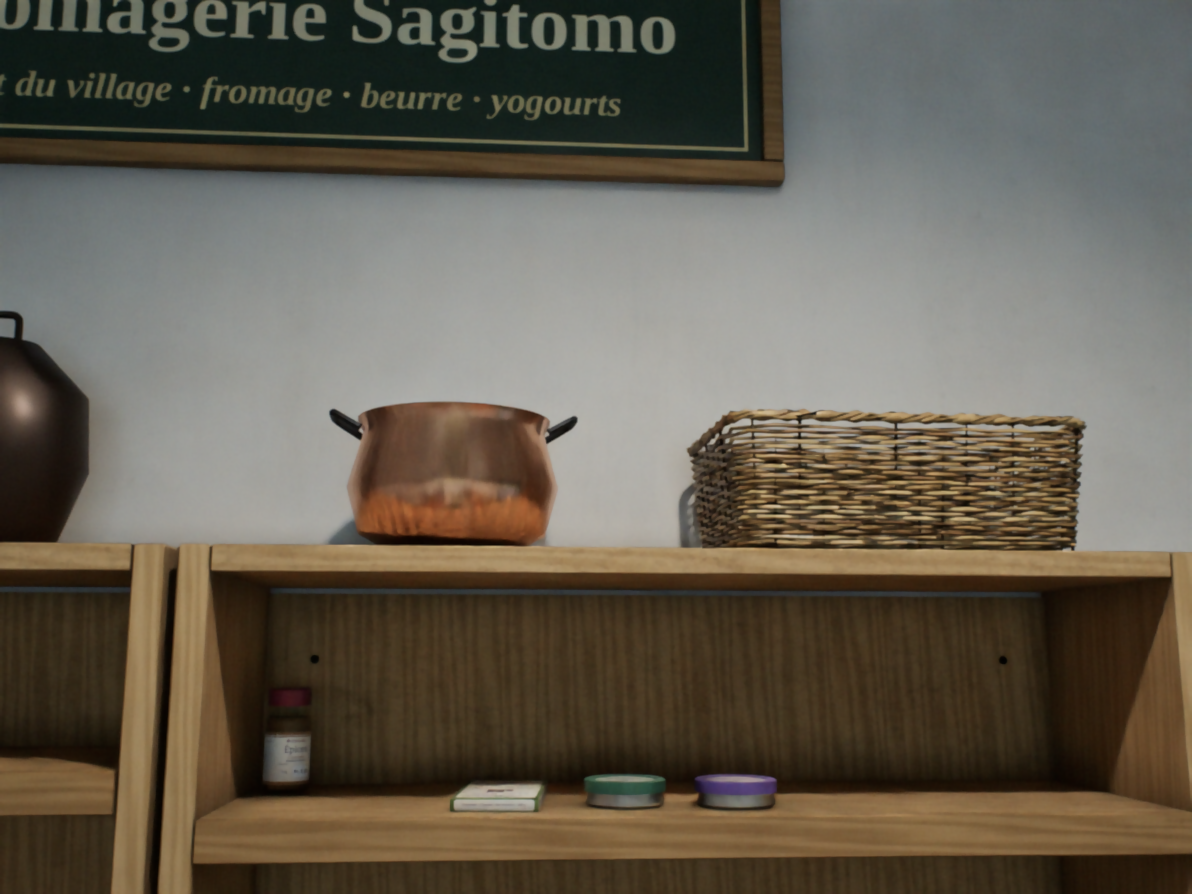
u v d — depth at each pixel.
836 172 1.442
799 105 1.453
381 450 1.126
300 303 1.367
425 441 1.111
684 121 1.428
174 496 1.321
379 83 1.408
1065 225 1.452
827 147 1.447
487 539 1.128
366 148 1.384
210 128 1.384
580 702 1.303
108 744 1.261
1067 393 1.416
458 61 1.420
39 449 1.138
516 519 1.128
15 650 1.270
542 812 1.047
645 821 1.024
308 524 1.326
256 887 1.248
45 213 1.364
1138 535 1.393
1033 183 1.458
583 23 1.440
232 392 1.345
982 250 1.439
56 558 1.029
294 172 1.393
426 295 1.380
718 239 1.417
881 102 1.462
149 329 1.350
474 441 1.114
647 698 1.309
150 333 1.349
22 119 1.370
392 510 1.110
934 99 1.467
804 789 1.227
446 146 1.401
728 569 1.069
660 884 1.277
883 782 1.295
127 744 1.008
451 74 1.417
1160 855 1.113
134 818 0.998
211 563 1.039
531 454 1.149
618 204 1.415
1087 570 1.093
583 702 1.303
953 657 1.341
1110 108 1.482
